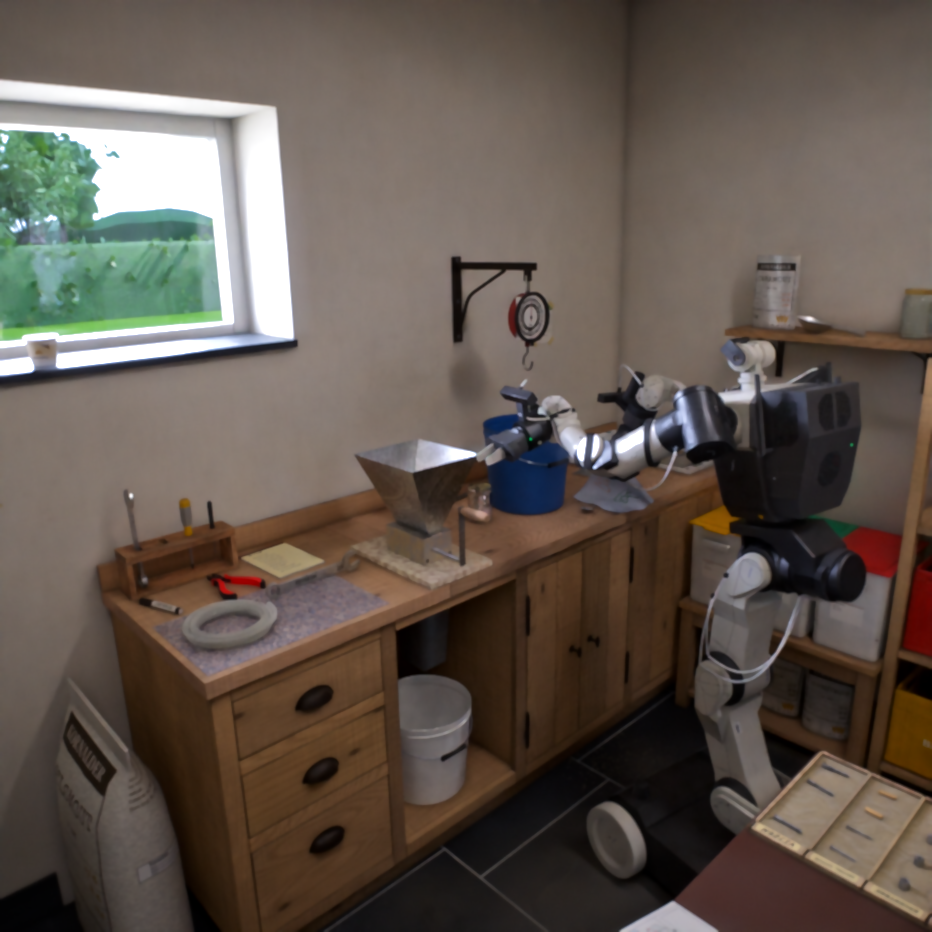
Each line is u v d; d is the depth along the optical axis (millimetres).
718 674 1966
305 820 1844
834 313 2656
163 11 1842
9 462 1802
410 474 1933
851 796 1361
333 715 1843
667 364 3188
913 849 1245
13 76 1659
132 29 1804
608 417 3395
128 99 1911
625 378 3357
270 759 1739
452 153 2529
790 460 1680
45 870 2041
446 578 1997
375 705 1930
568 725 2547
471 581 2058
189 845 1940
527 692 2357
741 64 2713
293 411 2304
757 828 1293
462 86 2504
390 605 1890
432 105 2438
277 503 2326
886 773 2548
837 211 2580
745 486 1780
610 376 3349
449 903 2088
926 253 2410
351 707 1877
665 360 3192
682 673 2913
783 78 2618
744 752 2011
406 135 2392
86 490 1936
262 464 2266
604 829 2190
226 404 2153
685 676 2905
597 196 3067
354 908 2077
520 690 2330
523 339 2408
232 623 1812
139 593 1962
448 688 2425
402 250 2466
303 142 2160
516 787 2499
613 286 3245
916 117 2352
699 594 2818
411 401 2610
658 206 3071
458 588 2028
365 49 2237
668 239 3068
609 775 2581
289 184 2156
